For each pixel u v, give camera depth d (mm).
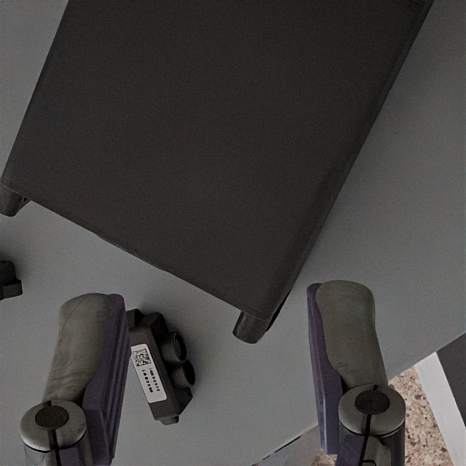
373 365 231
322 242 398
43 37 402
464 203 382
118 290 421
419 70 374
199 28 344
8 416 447
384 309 399
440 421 1427
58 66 358
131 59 352
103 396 229
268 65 342
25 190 372
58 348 242
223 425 426
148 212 364
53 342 434
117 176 363
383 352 403
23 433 220
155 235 366
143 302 420
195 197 359
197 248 363
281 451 934
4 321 436
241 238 359
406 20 329
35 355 437
